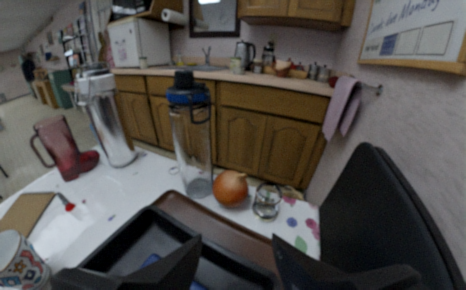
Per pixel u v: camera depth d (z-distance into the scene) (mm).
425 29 216
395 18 329
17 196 232
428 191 199
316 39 1138
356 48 693
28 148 1451
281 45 1260
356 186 352
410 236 155
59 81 2516
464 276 86
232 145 1239
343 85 594
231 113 1091
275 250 94
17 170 1086
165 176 376
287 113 947
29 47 3308
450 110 175
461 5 115
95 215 254
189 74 216
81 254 187
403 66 303
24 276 94
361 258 239
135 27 1119
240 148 1224
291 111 932
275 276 167
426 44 219
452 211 142
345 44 899
